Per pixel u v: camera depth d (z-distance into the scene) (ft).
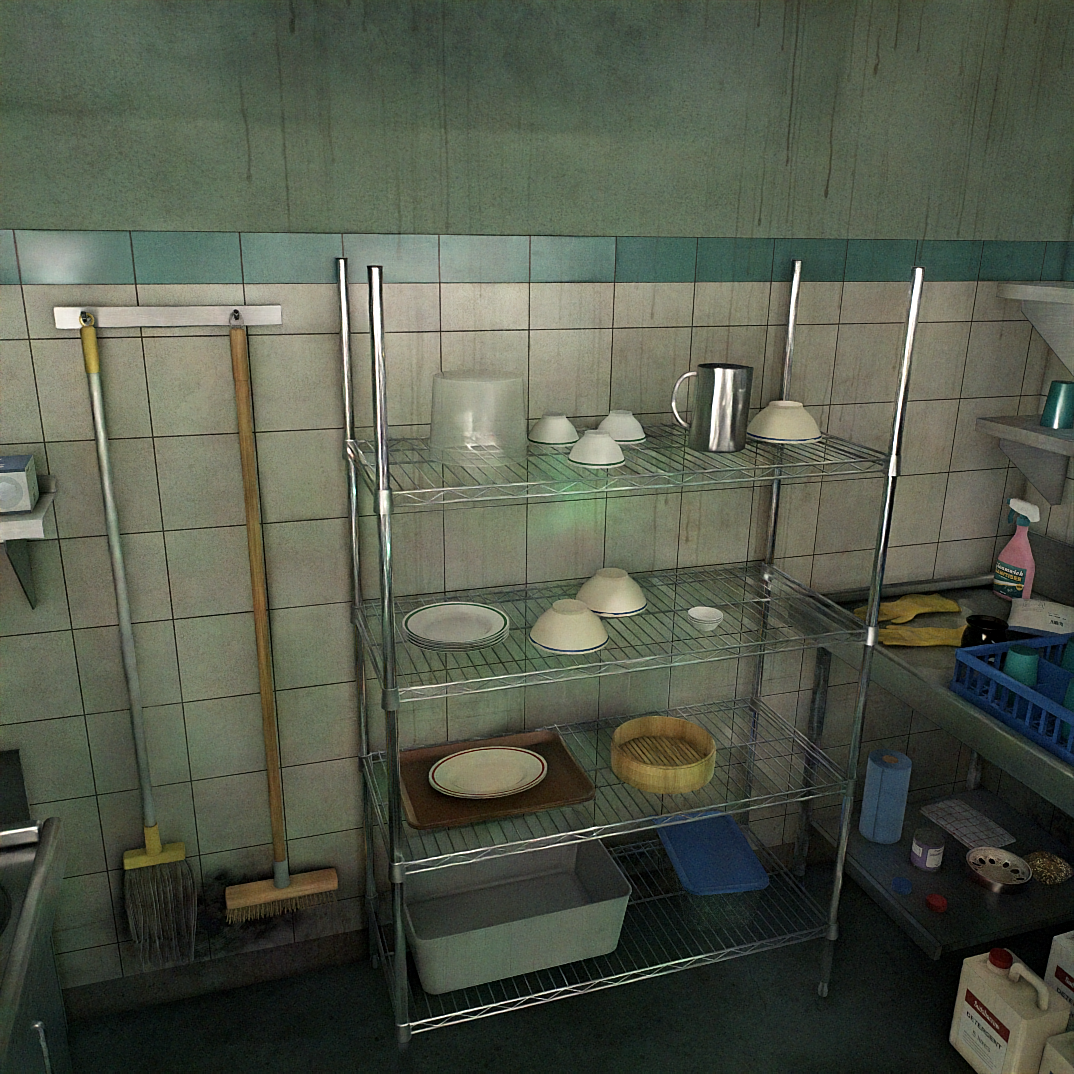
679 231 7.129
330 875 7.653
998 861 8.324
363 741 7.441
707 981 8.038
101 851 7.191
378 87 6.211
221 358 6.411
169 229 6.086
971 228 7.893
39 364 6.088
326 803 7.652
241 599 6.944
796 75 7.046
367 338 6.665
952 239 7.869
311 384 6.642
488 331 6.912
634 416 7.467
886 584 8.608
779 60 6.974
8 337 5.990
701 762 7.068
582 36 6.504
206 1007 7.700
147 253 6.088
